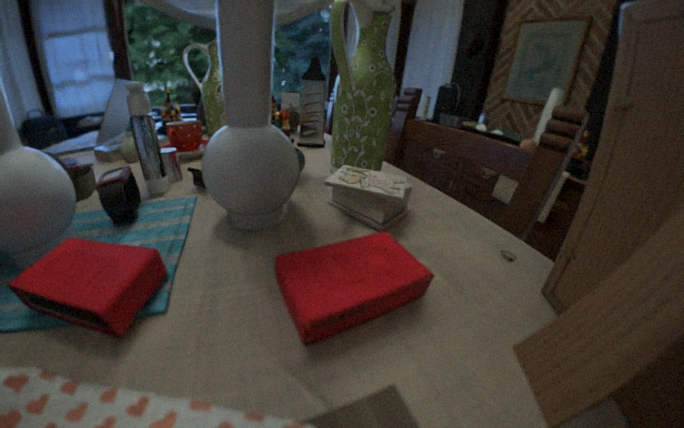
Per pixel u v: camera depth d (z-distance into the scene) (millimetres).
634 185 79
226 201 197
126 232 200
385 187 237
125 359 102
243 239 215
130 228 207
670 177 58
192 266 176
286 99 878
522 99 1151
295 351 123
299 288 132
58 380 79
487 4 1080
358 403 99
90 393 80
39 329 100
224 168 179
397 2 1837
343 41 245
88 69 1302
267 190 195
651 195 69
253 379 106
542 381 94
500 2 1020
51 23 992
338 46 253
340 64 274
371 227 251
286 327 137
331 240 224
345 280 141
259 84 171
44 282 101
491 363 116
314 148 589
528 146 829
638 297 61
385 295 136
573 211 620
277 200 212
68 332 105
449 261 206
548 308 153
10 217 107
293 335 132
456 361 119
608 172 95
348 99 311
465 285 177
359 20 263
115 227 206
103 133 575
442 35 1620
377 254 166
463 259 210
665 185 61
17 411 57
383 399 100
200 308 141
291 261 153
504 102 1285
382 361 120
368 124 321
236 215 222
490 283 180
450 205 323
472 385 105
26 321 98
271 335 131
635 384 69
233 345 122
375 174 271
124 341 111
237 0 128
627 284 67
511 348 124
